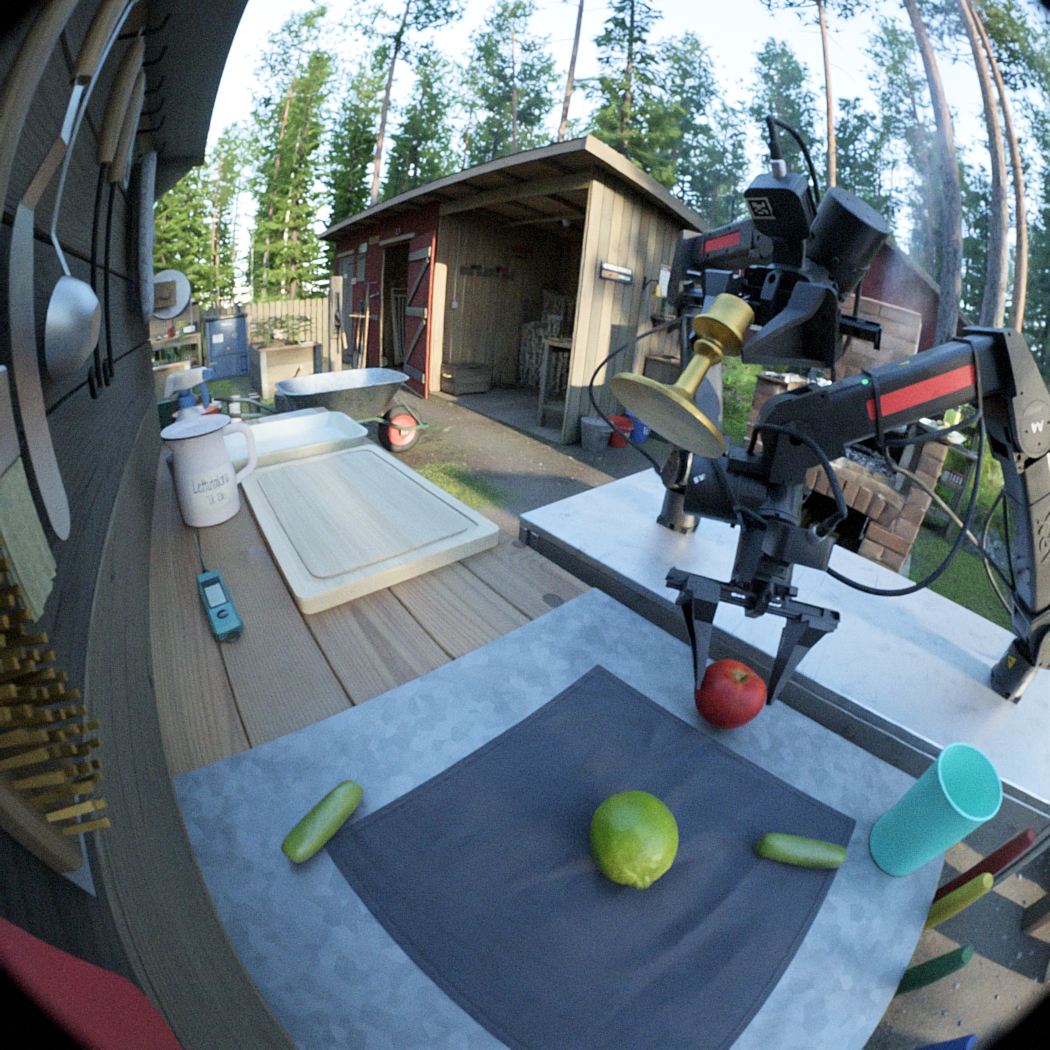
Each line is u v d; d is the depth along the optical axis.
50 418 0.166
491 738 0.322
